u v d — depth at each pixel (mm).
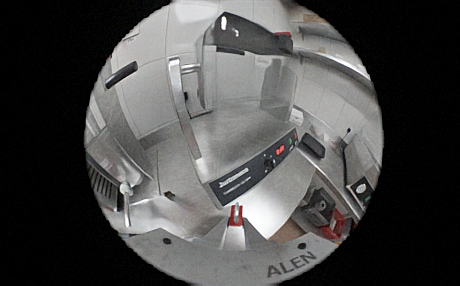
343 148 365
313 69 393
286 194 226
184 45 182
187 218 160
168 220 135
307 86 552
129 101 164
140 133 282
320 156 316
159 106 298
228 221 96
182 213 168
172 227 121
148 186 189
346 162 238
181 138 414
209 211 190
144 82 179
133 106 193
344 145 352
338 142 418
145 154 219
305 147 395
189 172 281
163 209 157
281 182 262
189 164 306
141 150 197
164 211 153
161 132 360
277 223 155
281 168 306
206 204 206
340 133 388
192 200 208
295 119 573
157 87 240
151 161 251
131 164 143
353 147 199
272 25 208
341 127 366
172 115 370
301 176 270
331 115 441
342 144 374
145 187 180
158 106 294
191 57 246
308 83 525
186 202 199
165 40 109
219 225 77
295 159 337
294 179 265
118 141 80
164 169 271
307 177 262
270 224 157
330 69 239
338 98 308
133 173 144
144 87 192
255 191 244
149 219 104
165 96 293
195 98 398
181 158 323
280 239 454
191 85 342
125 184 97
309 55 293
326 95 414
